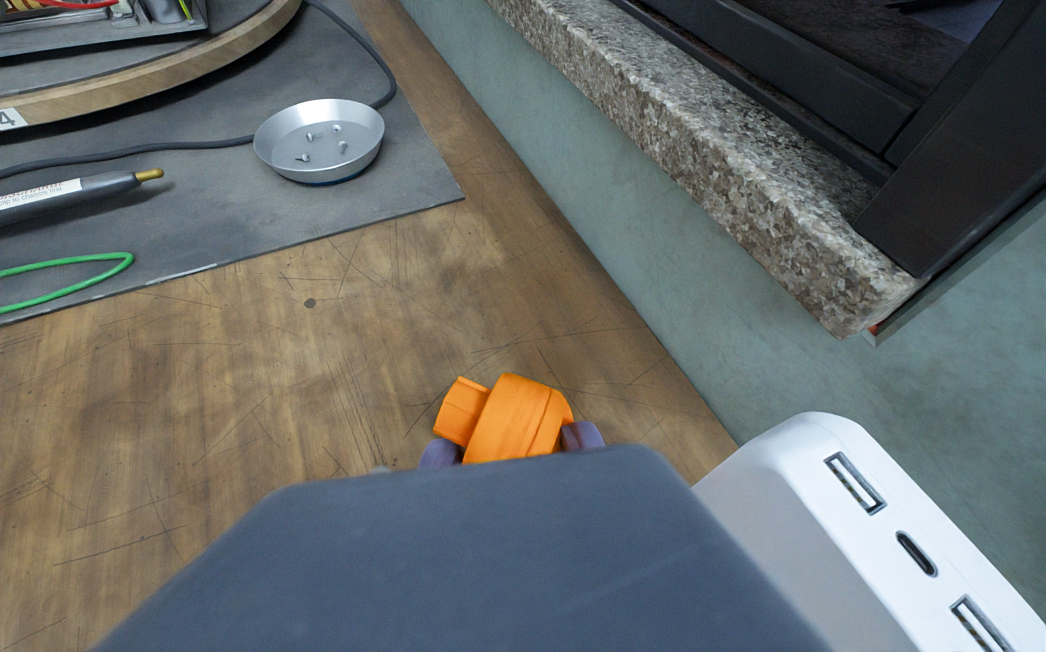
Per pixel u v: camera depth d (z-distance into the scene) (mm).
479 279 330
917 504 99
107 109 440
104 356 279
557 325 308
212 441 249
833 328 161
